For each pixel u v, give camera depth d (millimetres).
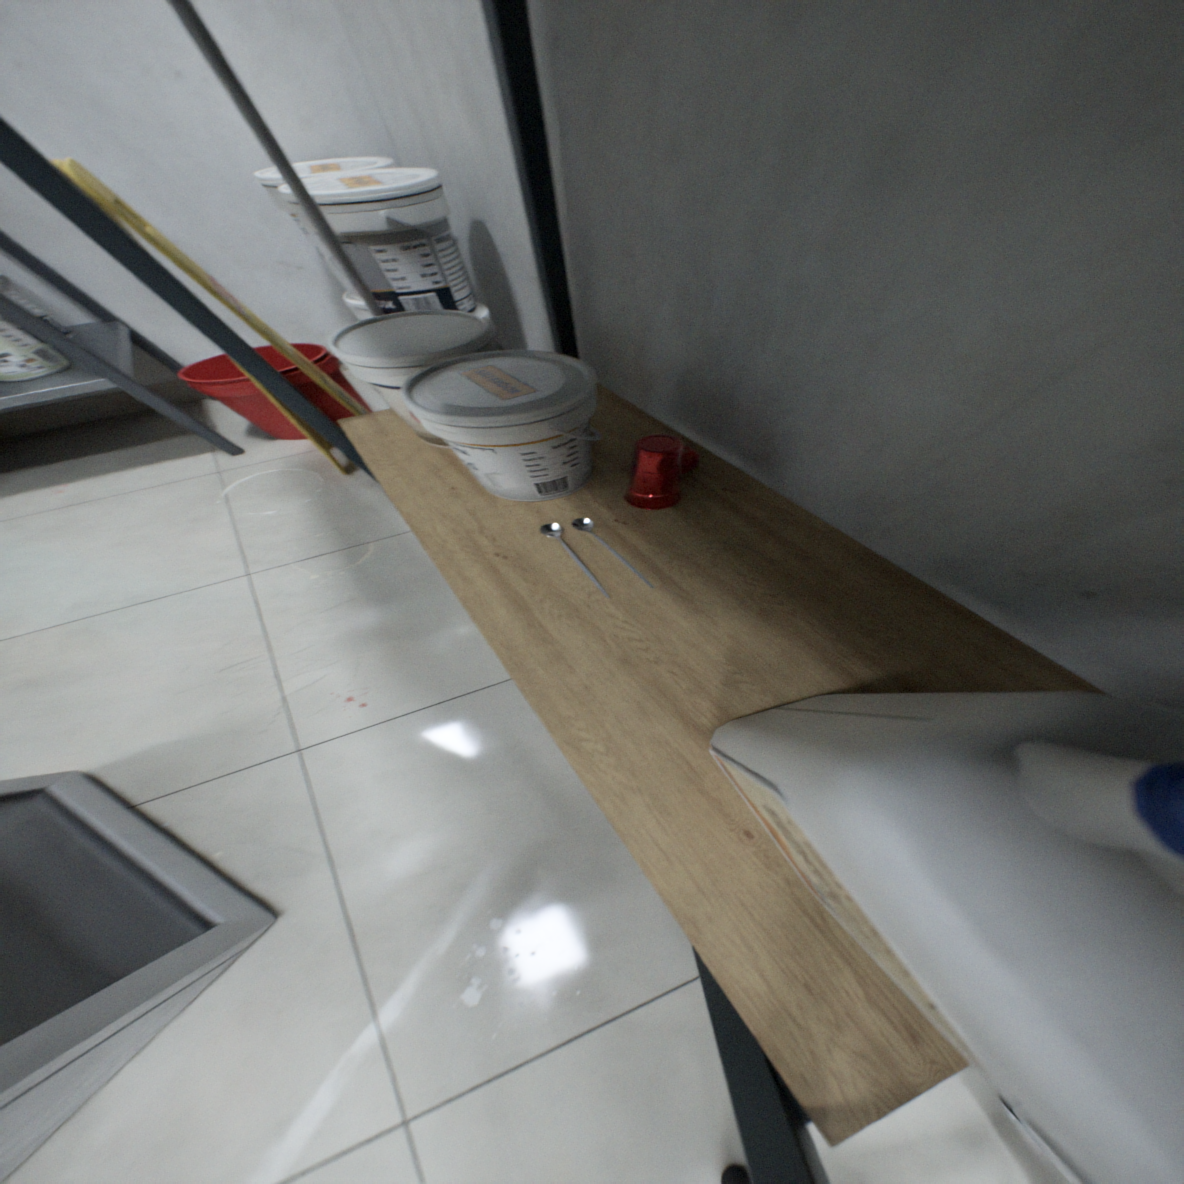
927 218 278
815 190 317
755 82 302
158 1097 377
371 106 784
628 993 402
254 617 702
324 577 748
